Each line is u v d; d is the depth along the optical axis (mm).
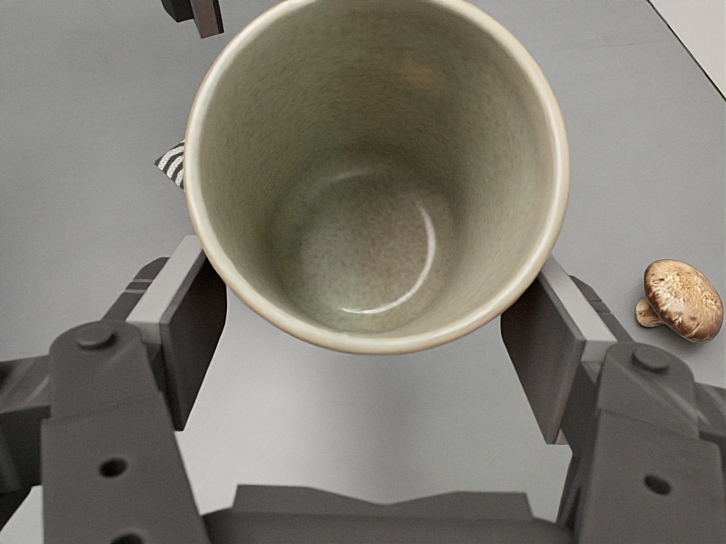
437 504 56
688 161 353
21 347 299
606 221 332
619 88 383
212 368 292
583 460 64
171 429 54
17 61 402
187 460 271
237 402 284
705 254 321
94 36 413
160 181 349
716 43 373
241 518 53
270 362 294
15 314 308
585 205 338
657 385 73
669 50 400
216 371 292
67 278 318
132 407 57
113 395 65
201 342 102
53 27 419
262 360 294
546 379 96
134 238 330
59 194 345
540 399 98
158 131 368
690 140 361
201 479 267
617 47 402
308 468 269
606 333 86
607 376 74
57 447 51
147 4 429
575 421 87
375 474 267
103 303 310
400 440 275
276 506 55
